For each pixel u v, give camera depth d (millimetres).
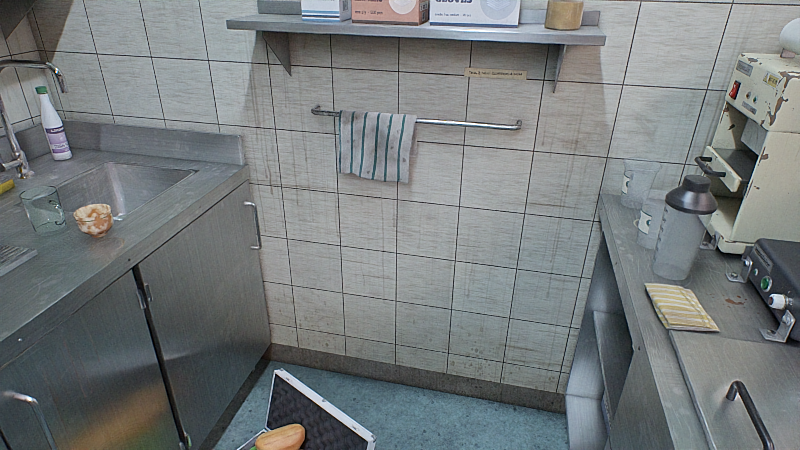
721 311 957
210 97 1606
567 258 1576
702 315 924
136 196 1703
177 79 1604
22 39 1619
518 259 1617
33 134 1664
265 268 1878
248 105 1588
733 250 1122
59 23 1609
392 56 1416
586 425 1653
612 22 1255
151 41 1564
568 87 1347
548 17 1183
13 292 1017
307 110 1550
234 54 1521
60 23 1608
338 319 1910
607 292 1554
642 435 834
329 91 1506
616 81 1314
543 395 1850
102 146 1743
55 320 994
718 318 938
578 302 1639
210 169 1615
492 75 1377
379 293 1809
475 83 1398
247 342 1811
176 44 1550
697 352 836
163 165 1641
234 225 1626
